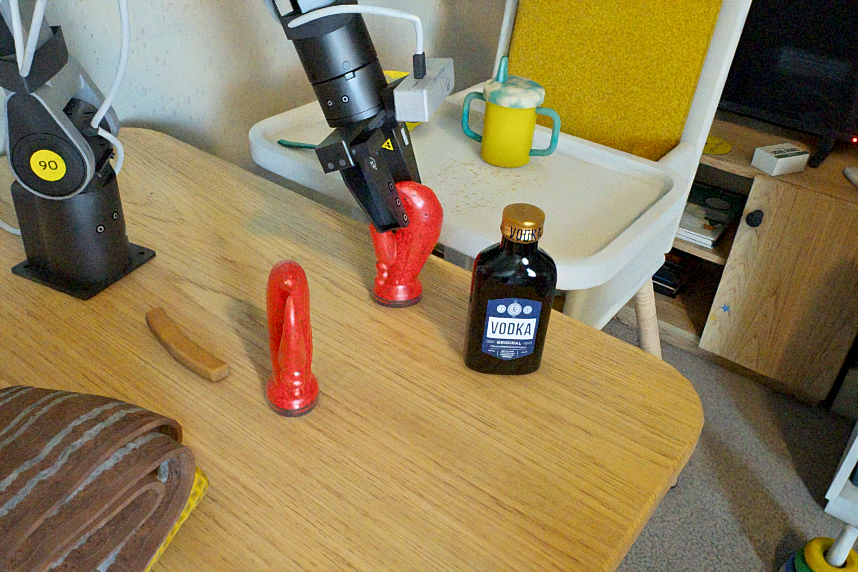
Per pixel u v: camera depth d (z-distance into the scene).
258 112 1.222
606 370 0.633
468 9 1.579
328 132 0.979
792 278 1.612
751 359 1.747
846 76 1.571
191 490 0.467
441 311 0.687
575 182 0.904
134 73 1.017
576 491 0.521
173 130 1.103
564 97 1.170
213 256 0.738
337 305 0.684
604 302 0.980
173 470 0.443
